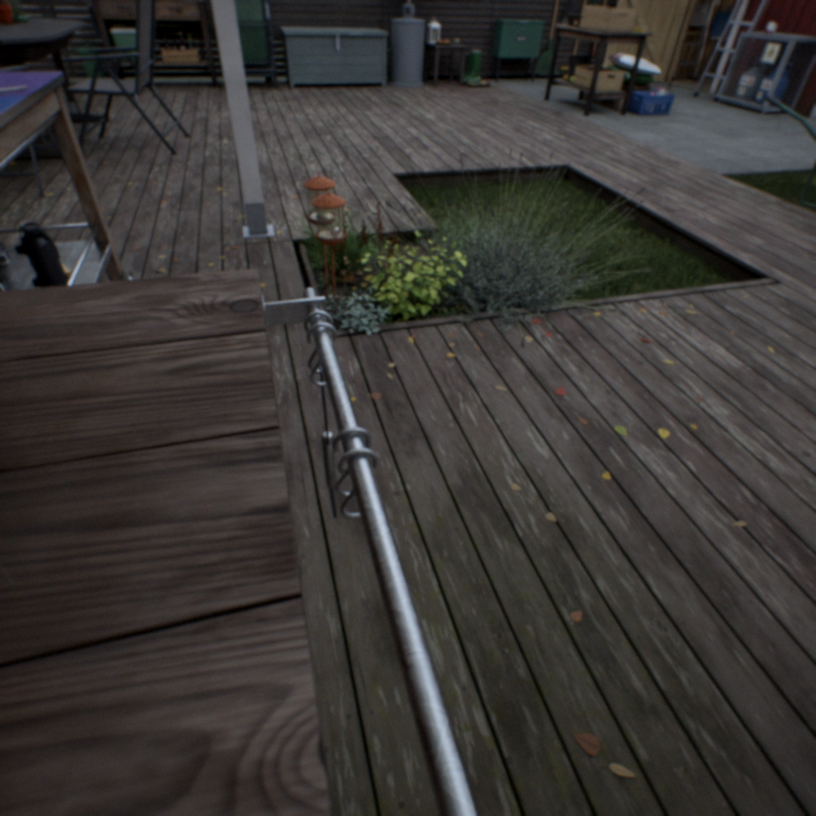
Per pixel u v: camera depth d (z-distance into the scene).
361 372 1.888
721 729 1.010
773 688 1.072
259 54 6.200
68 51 6.151
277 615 0.231
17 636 0.221
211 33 6.407
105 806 0.177
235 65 2.344
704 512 1.429
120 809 0.177
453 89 6.817
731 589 1.248
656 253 3.077
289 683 0.209
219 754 0.190
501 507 1.425
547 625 1.164
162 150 4.116
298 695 0.206
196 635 0.223
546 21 7.324
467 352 2.008
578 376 1.907
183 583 0.242
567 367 1.950
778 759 0.973
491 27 7.185
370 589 1.219
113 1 5.644
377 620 1.161
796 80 6.067
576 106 6.129
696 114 5.960
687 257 3.028
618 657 1.113
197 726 0.197
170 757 0.189
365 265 2.595
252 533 0.265
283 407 1.722
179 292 0.460
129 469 0.296
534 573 1.266
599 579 1.257
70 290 0.457
